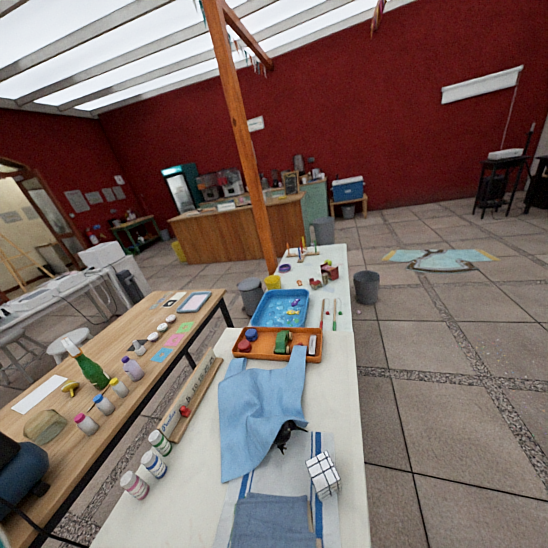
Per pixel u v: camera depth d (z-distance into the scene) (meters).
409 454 1.066
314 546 0.401
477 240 2.750
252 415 0.598
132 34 2.797
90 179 5.143
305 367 0.768
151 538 0.469
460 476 0.965
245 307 2.288
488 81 3.433
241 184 5.091
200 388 0.763
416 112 3.841
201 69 4.085
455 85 3.519
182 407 0.671
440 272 2.306
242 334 0.965
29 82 3.506
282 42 3.662
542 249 2.305
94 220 5.179
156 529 0.480
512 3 3.031
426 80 3.614
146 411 1.574
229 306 2.585
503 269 2.148
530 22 3.071
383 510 0.923
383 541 0.853
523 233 2.670
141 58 3.158
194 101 4.643
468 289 2.001
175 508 0.505
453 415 1.170
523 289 1.863
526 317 1.612
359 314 2.006
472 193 4.215
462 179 4.147
